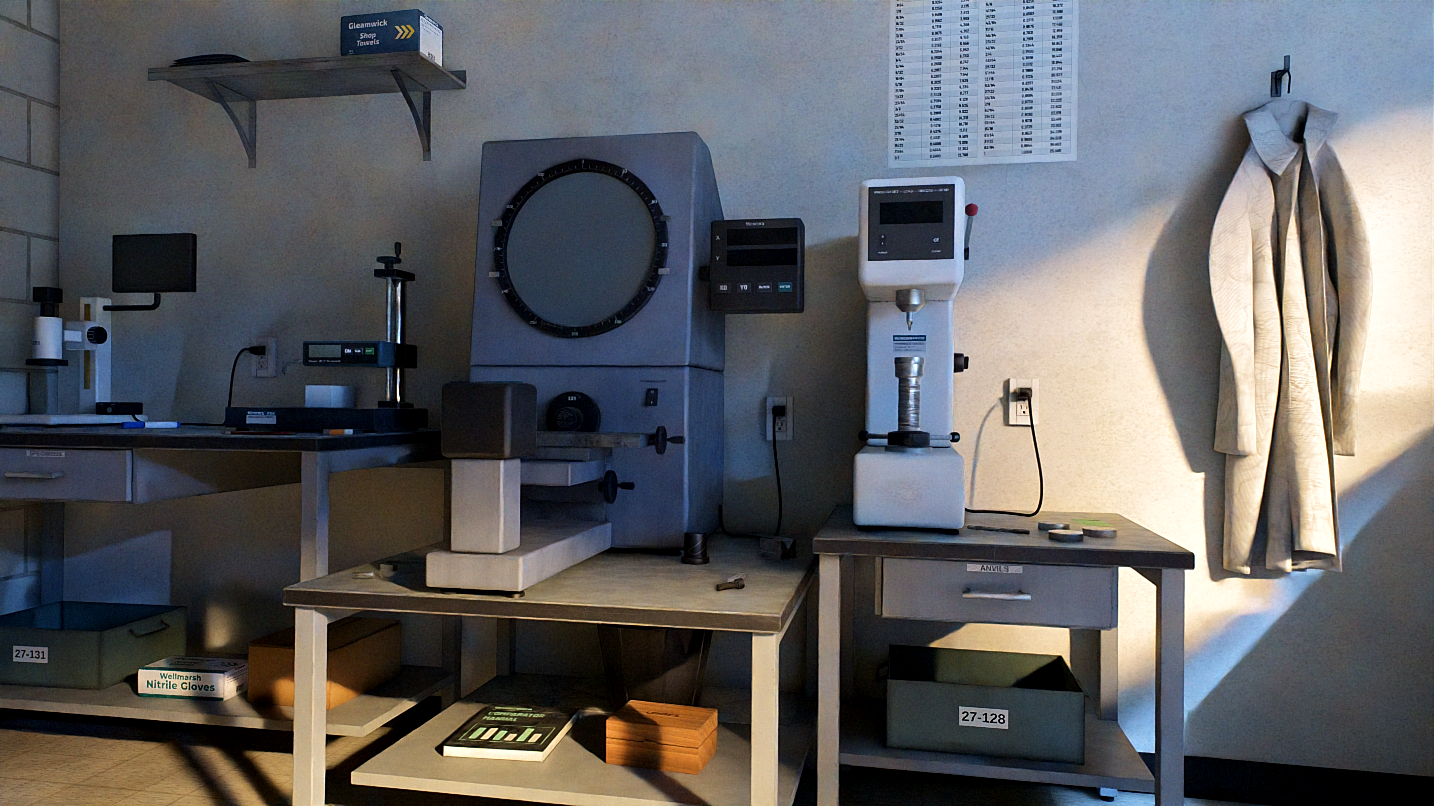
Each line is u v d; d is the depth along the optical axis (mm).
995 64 2372
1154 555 1701
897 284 1912
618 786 1828
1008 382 2367
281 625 2780
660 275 2073
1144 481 2303
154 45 2868
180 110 2850
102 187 2905
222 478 2335
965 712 2009
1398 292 2194
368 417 2222
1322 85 2226
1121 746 2074
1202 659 2277
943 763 1970
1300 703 2234
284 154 2779
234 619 2812
